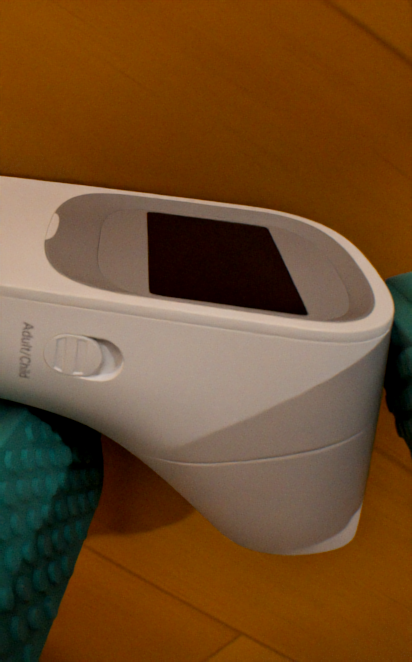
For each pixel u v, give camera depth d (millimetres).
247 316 64
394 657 123
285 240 86
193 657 133
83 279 70
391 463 107
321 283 74
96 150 98
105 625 135
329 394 65
